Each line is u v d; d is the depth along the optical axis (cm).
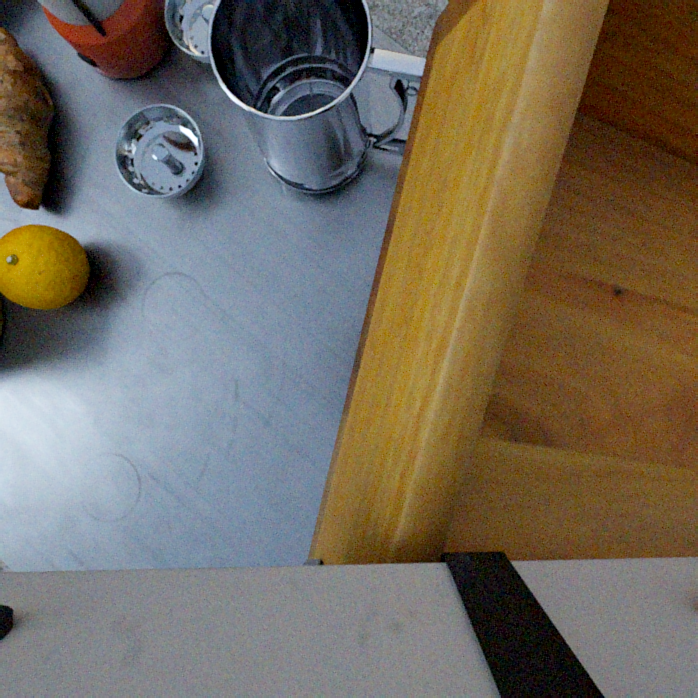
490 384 6.2
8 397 36.8
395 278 8.8
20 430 36.6
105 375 36.4
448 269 6.4
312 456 35.1
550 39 5.2
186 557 35.3
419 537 6.5
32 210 37.5
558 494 12.6
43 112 35.8
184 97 37.2
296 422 35.3
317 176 31.9
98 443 36.2
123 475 35.9
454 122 7.2
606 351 11.8
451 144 7.2
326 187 34.3
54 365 36.7
